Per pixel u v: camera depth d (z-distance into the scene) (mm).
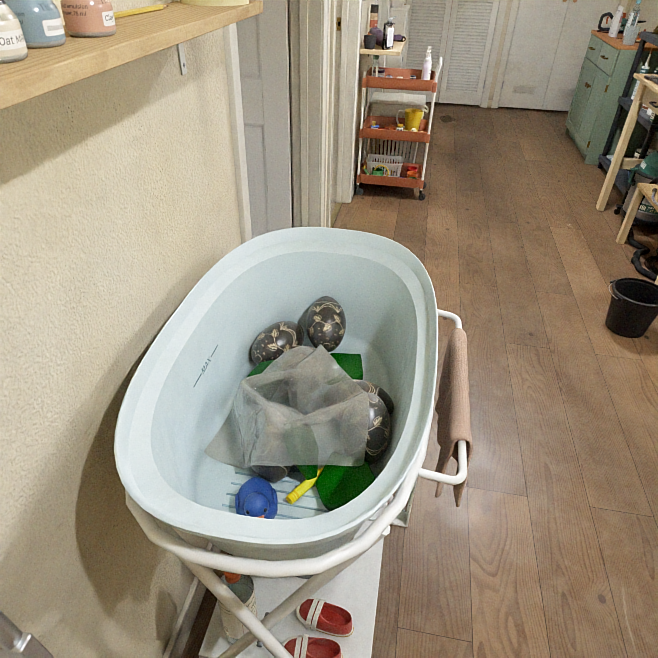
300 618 1204
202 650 1163
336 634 1186
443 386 959
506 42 5224
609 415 1959
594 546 1529
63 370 696
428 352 853
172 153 924
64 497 735
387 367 1102
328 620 1203
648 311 2234
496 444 1833
